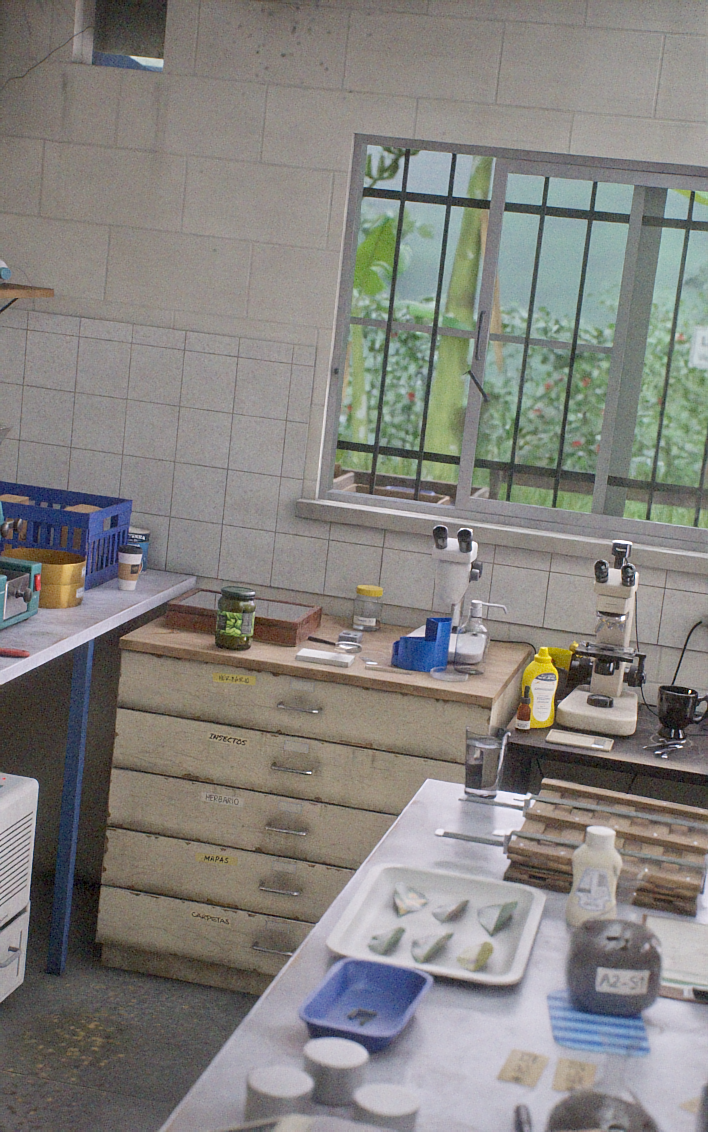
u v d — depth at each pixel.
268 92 5.059
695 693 4.717
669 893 3.003
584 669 4.872
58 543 4.909
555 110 4.902
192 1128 2.132
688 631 5.015
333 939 2.665
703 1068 2.440
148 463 5.279
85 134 5.186
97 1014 4.605
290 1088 2.141
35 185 5.239
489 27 4.908
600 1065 2.412
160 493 5.284
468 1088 2.305
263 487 5.215
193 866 4.738
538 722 4.645
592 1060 2.423
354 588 5.200
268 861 4.692
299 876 4.680
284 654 4.688
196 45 5.083
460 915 2.866
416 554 5.147
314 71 5.024
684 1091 2.367
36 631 4.421
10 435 5.357
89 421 5.299
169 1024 4.591
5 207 5.267
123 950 4.879
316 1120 1.999
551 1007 2.569
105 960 4.894
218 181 5.124
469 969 2.657
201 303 5.184
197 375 5.210
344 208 5.059
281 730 4.634
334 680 4.565
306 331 5.130
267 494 5.216
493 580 5.111
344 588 5.206
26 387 5.325
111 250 5.218
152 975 4.867
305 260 5.103
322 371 5.137
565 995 2.615
